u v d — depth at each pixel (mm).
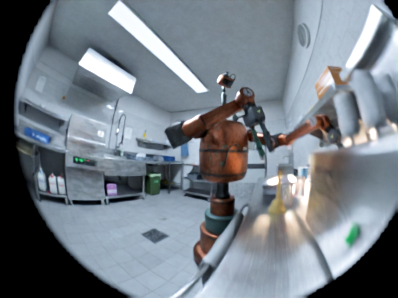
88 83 1389
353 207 63
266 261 112
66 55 965
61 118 925
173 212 1700
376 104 82
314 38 719
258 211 384
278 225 253
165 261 508
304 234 166
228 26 1240
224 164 792
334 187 132
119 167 1659
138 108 3004
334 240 60
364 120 108
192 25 1221
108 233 571
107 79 1409
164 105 3661
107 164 1447
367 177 58
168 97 3134
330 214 113
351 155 103
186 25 1214
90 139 1241
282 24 1097
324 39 577
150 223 1165
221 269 104
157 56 1646
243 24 1194
